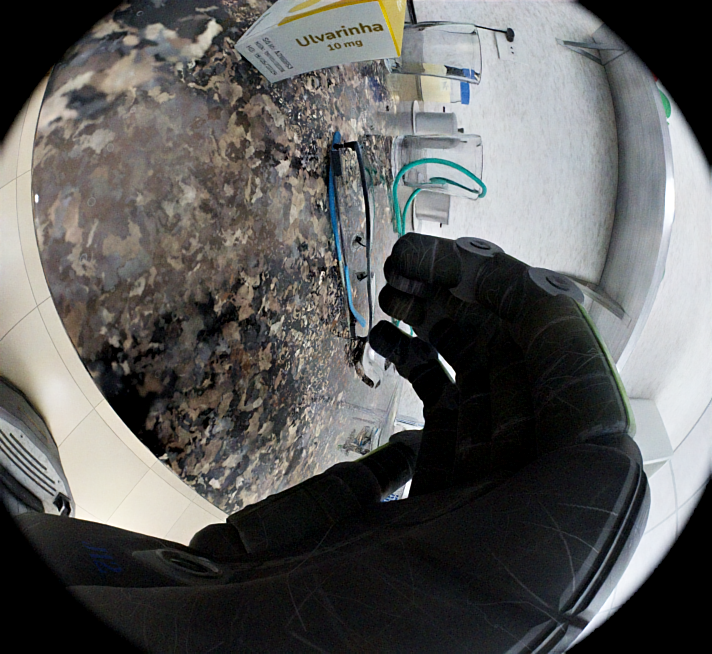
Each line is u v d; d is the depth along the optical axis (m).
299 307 0.102
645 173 0.138
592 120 0.207
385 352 0.099
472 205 0.467
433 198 0.357
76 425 0.384
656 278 0.173
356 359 0.201
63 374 0.359
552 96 0.233
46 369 0.293
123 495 0.510
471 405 0.063
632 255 0.249
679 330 0.245
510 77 0.256
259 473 0.089
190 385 0.054
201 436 0.058
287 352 0.099
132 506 0.536
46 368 0.294
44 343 0.290
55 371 0.328
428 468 0.065
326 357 0.140
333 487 0.059
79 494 0.303
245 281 0.069
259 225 0.069
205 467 0.060
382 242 0.213
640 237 0.212
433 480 0.061
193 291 0.052
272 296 0.083
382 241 0.213
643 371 0.388
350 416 0.219
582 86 0.162
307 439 0.133
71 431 0.358
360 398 0.243
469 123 0.369
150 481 0.667
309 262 0.103
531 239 0.444
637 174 0.166
